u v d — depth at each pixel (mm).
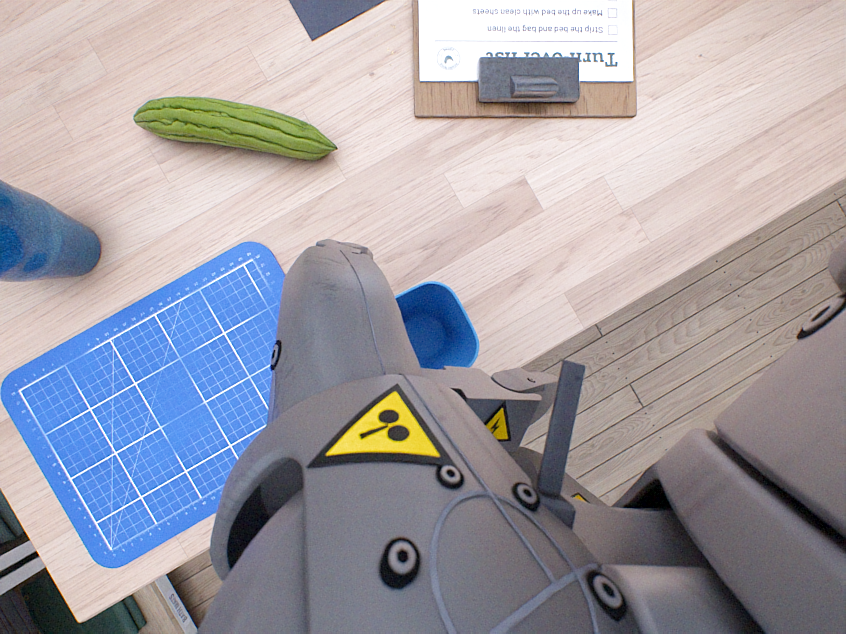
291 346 67
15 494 266
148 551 265
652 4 280
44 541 266
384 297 87
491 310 275
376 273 100
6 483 266
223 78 272
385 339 74
